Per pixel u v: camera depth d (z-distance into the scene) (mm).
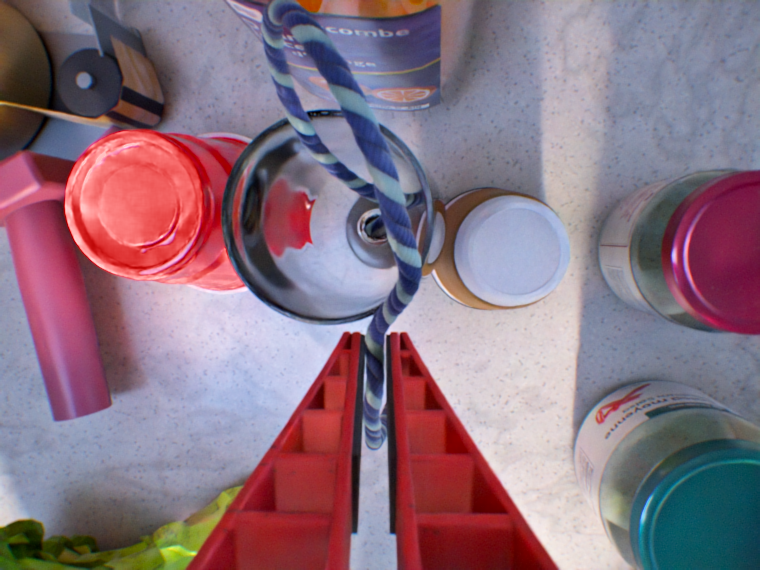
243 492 83
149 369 389
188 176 271
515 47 353
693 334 356
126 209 274
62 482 401
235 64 368
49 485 402
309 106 366
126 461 395
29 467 402
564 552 373
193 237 268
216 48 369
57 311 343
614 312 359
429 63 252
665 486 256
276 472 92
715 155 347
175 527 340
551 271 254
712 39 342
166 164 272
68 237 355
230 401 386
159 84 365
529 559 73
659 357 359
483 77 356
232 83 370
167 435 391
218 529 75
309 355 378
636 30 346
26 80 351
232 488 366
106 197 275
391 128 363
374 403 145
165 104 374
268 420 384
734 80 343
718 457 253
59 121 379
